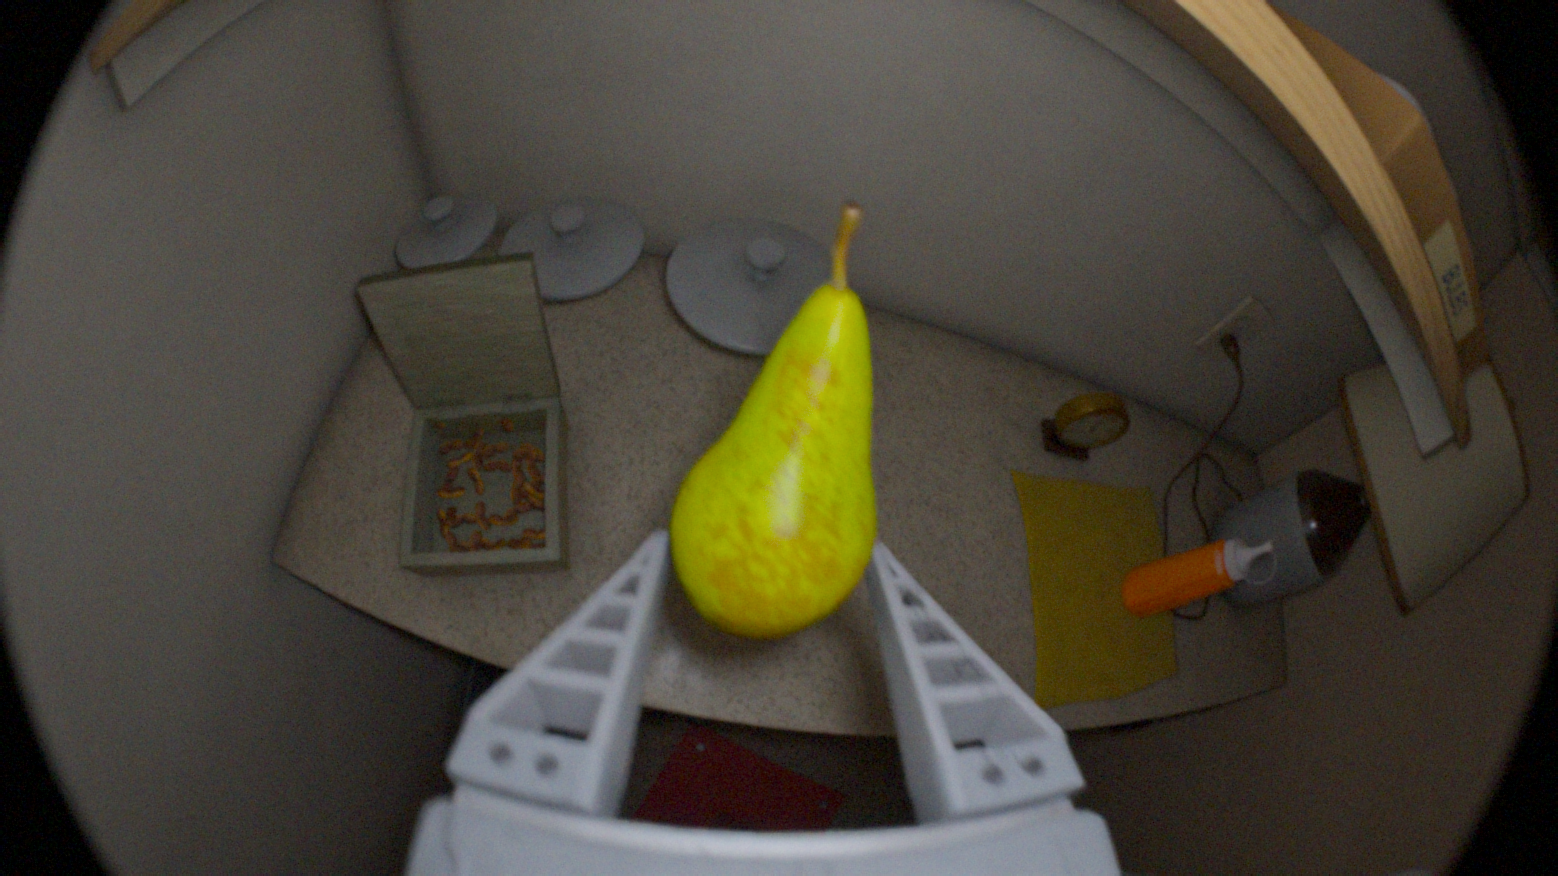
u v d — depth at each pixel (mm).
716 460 123
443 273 267
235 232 191
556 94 351
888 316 562
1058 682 406
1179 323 467
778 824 981
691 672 357
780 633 122
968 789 66
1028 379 572
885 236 470
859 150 387
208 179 142
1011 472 501
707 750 1040
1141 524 515
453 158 410
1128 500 526
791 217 468
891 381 520
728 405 467
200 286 170
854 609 406
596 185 450
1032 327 542
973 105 323
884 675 385
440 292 278
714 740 1054
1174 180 317
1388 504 221
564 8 273
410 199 416
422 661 624
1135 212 364
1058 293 485
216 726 177
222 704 194
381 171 348
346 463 354
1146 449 576
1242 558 320
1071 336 539
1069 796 66
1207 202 320
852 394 114
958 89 314
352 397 381
